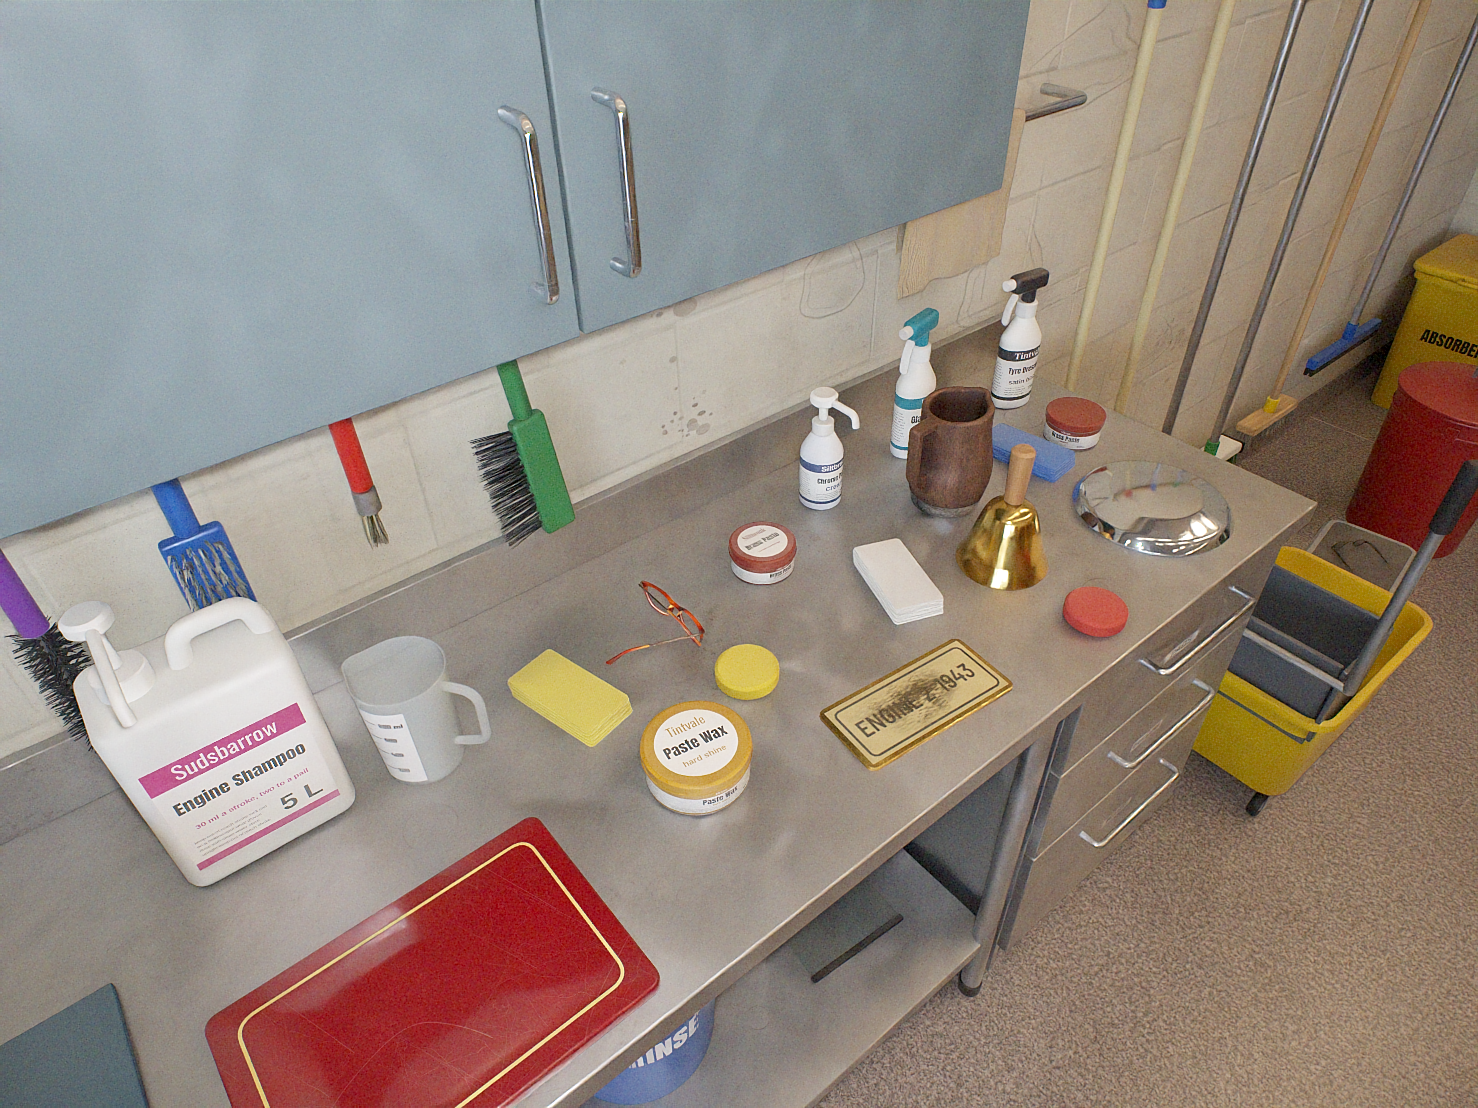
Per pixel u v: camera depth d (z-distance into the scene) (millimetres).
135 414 652
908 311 1652
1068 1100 1653
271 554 1116
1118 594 1341
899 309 1633
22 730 1033
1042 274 1600
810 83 877
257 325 674
